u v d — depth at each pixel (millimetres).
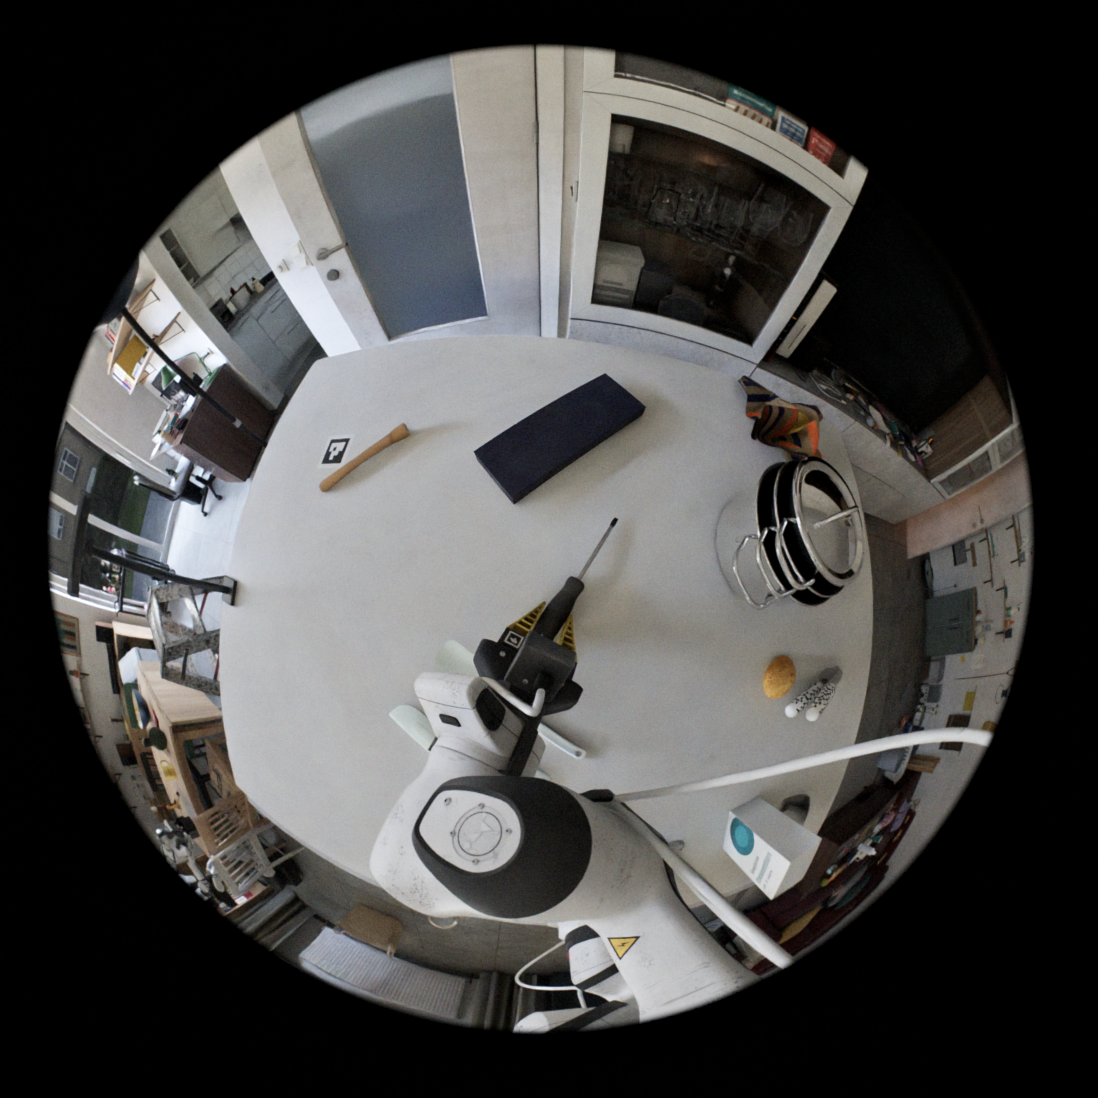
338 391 517
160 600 475
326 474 455
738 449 459
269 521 433
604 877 66
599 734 340
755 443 465
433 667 368
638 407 449
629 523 421
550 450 425
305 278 603
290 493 448
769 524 282
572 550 411
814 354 532
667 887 75
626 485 437
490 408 481
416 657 371
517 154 285
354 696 351
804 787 264
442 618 387
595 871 66
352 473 453
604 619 385
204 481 1252
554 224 557
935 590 926
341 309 720
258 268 855
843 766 256
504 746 171
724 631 374
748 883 183
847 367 583
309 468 461
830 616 367
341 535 421
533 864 65
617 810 123
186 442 739
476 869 64
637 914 60
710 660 363
